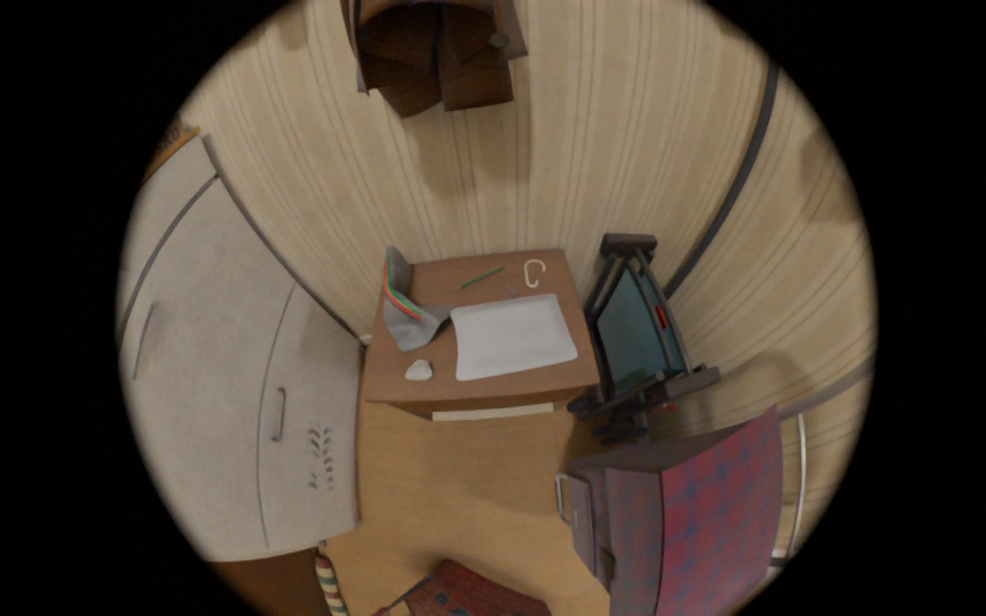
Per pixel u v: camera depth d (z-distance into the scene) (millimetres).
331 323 708
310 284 599
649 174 389
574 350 421
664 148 325
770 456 108
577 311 466
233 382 277
